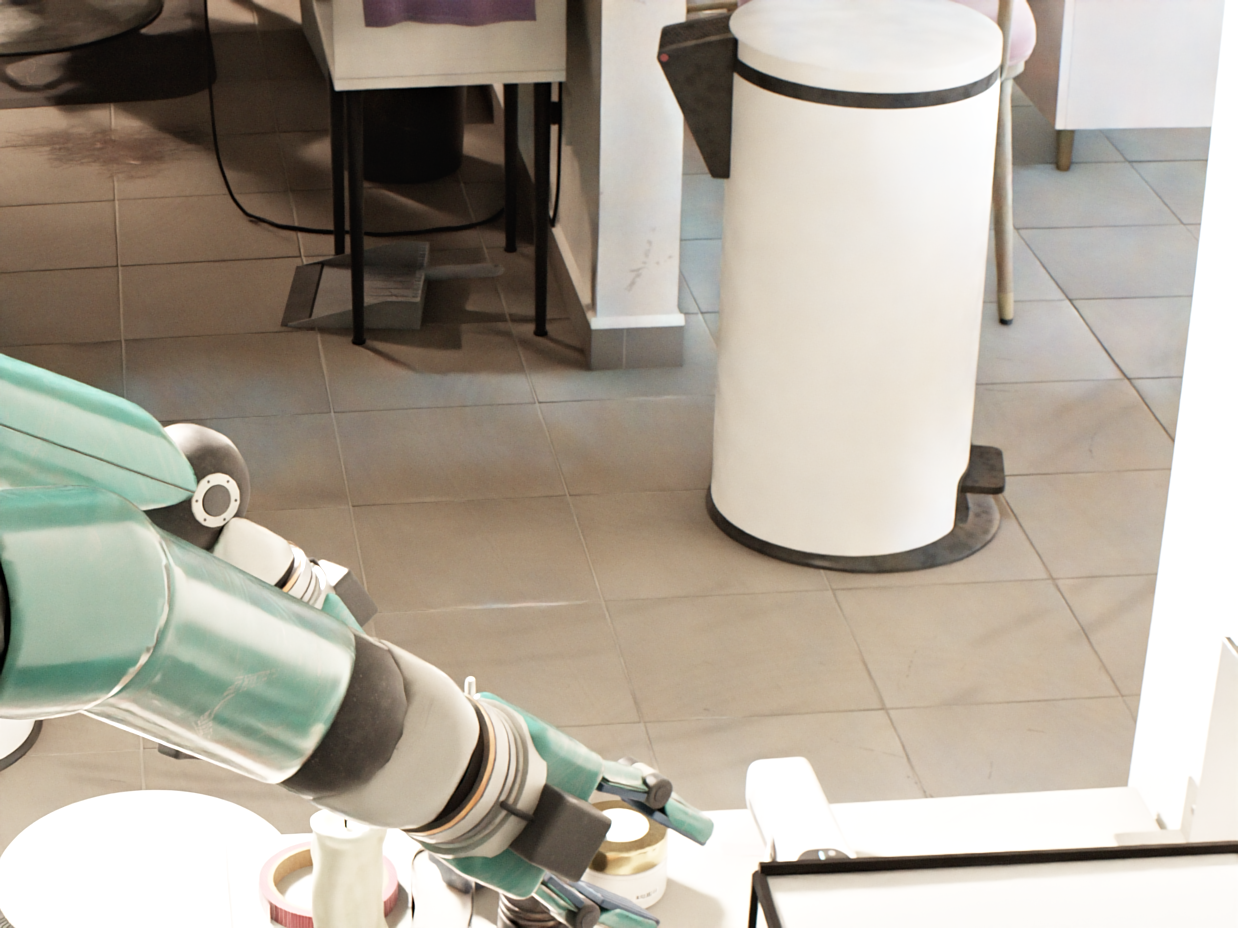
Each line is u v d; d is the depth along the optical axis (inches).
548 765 48.34
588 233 171.41
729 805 131.47
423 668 46.92
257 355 176.08
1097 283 179.45
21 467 62.01
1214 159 69.69
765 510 150.25
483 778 47.38
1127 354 170.27
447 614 147.88
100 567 38.26
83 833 101.65
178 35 228.44
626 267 168.60
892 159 137.88
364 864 70.06
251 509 158.89
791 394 145.98
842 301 142.13
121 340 179.18
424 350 175.37
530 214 192.97
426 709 46.95
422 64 166.47
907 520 148.42
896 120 136.84
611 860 72.94
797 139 139.17
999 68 139.61
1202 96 191.96
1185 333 172.54
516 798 47.87
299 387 171.85
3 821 134.01
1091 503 154.31
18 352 178.45
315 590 66.50
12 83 220.72
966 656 141.37
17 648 37.23
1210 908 45.95
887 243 140.15
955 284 142.55
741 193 143.90
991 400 165.70
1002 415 163.96
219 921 96.95
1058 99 192.26
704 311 178.26
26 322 182.27
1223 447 70.65
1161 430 161.41
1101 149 199.58
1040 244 185.22
